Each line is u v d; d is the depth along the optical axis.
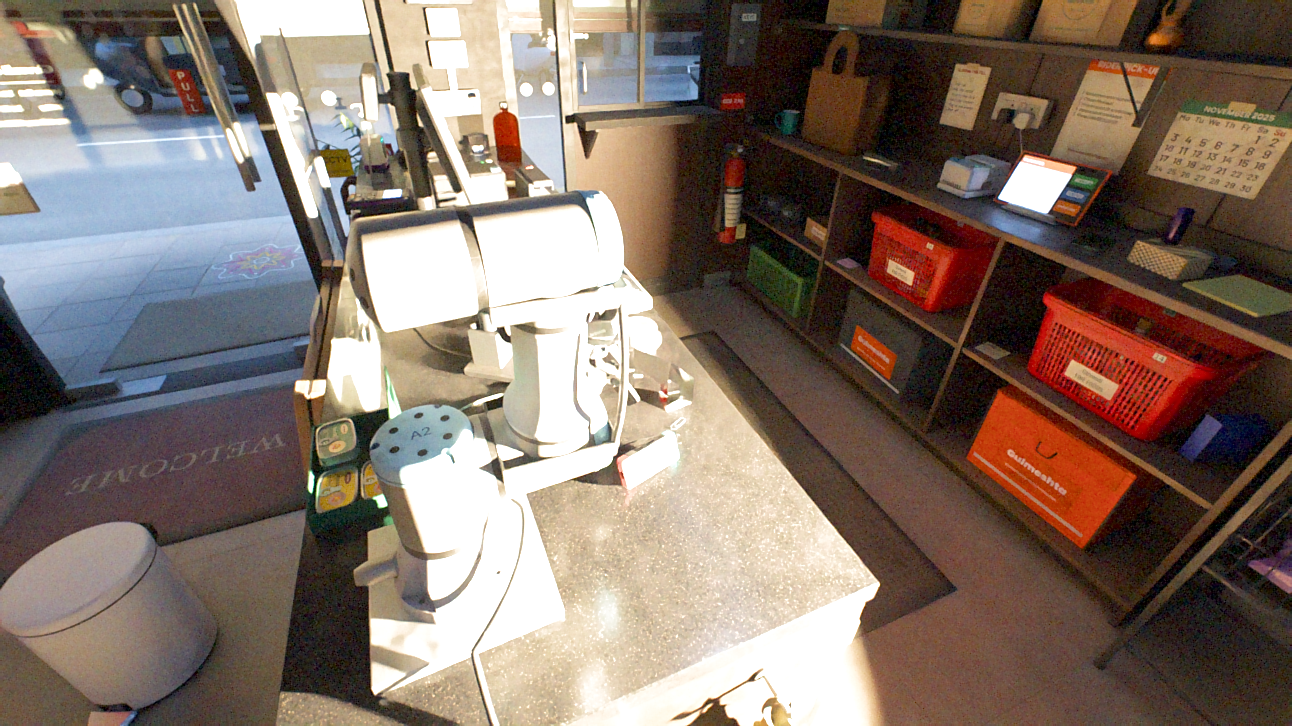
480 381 0.907
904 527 1.738
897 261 2.083
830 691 1.327
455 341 1.007
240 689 1.307
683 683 0.541
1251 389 1.393
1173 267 1.277
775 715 0.620
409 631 0.538
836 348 2.418
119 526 1.238
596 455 0.523
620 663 0.532
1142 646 1.432
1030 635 1.452
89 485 1.817
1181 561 1.335
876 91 2.089
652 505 0.696
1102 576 1.496
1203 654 1.417
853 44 2.051
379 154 1.894
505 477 0.494
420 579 0.534
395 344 0.995
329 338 1.051
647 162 2.610
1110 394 1.425
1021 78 1.779
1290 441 1.098
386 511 0.681
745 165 2.635
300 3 1.831
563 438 0.487
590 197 0.377
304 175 1.306
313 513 0.663
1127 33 1.367
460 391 0.884
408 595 0.545
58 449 1.952
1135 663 1.395
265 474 1.871
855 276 2.179
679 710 0.584
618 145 2.510
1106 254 1.402
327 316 1.149
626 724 0.549
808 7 2.457
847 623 0.646
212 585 1.530
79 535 1.215
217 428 2.058
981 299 1.654
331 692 0.506
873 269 2.135
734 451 0.780
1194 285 1.241
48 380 2.095
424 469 0.455
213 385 2.283
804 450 2.016
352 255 0.320
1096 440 1.508
